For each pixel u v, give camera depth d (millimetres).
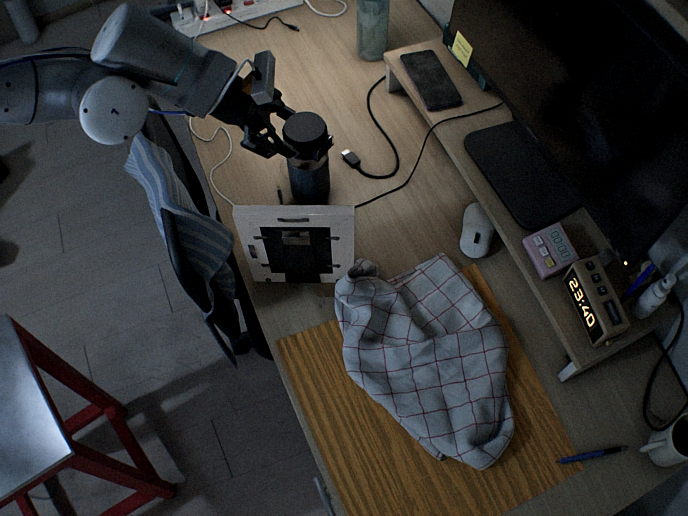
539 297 899
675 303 886
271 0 1351
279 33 1350
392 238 1071
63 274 1883
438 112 1076
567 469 854
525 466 863
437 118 1069
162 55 755
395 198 1112
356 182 1132
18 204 2033
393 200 1110
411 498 849
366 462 880
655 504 1092
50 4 2491
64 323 1796
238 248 1071
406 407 888
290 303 1016
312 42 1329
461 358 929
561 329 864
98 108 745
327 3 1402
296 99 1241
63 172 2094
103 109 750
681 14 444
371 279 992
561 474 851
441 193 1114
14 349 1001
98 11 2580
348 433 904
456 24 978
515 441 884
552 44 767
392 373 927
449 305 997
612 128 718
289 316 1005
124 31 713
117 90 748
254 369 1713
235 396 1674
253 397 1672
